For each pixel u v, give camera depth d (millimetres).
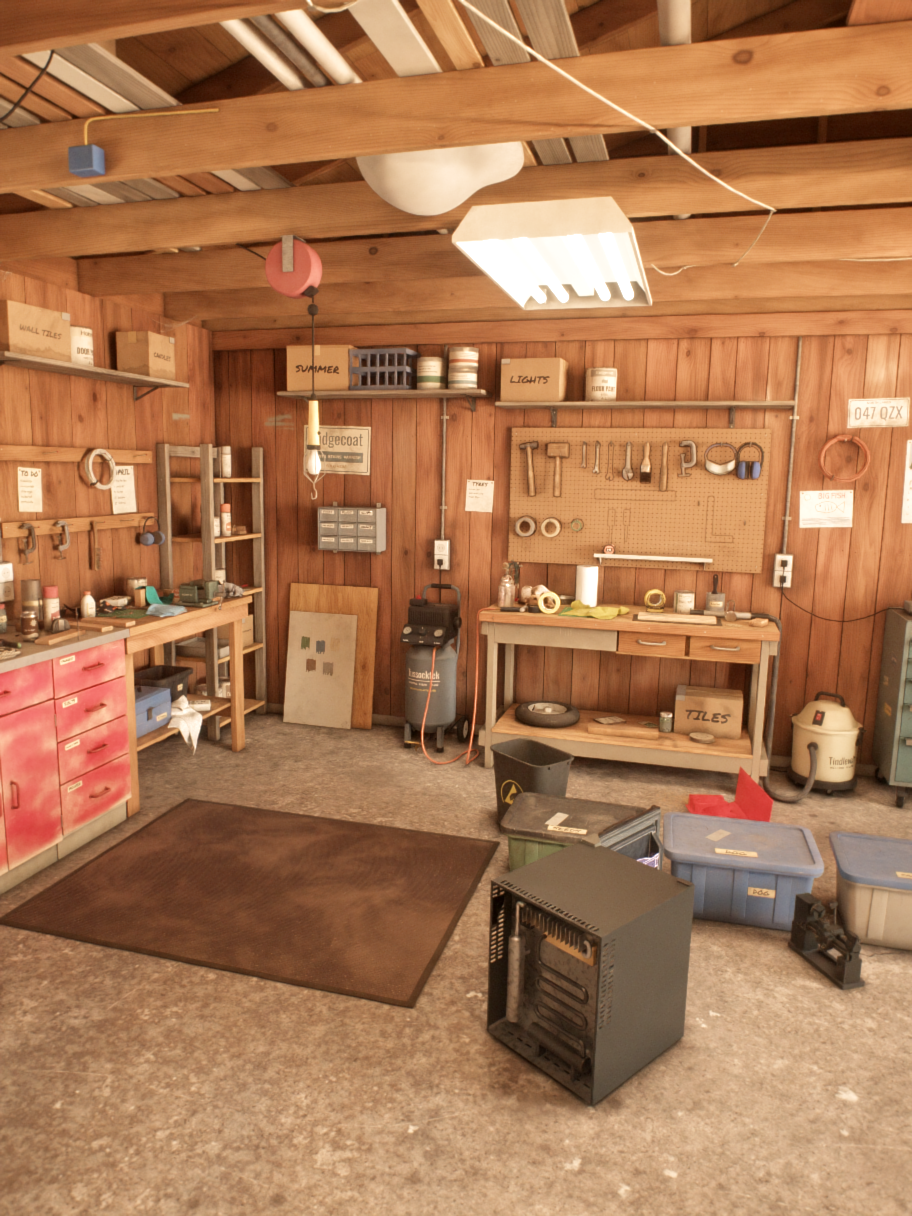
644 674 5013
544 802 3585
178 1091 2242
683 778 4659
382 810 4152
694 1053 2428
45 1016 2536
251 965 2819
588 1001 2299
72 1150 2034
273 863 3558
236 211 3268
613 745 4546
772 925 3102
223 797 4277
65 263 4282
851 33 1962
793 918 3075
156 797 4258
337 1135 2104
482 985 2742
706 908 3152
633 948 2231
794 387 4552
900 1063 2391
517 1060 2390
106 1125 2117
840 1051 2441
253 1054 2394
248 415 5505
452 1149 2066
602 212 2688
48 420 4144
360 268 3933
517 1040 2452
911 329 4334
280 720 5608
